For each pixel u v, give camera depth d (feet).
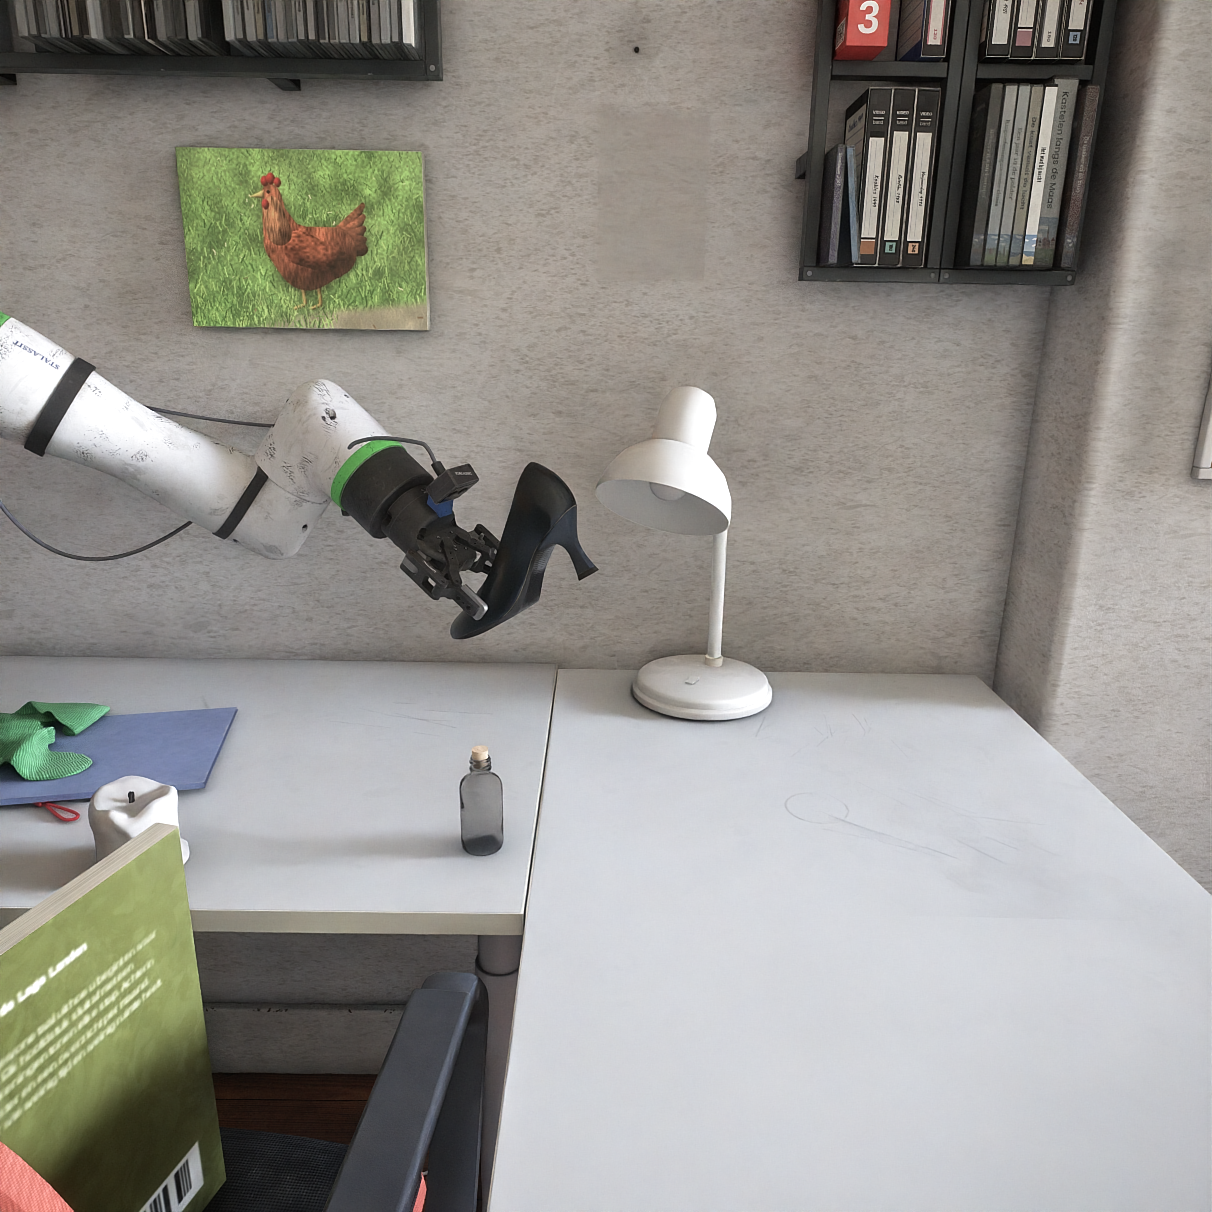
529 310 3.969
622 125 3.763
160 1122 2.257
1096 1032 2.135
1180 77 3.252
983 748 3.587
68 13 3.229
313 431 3.459
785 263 3.918
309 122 3.755
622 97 3.733
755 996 2.231
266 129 3.762
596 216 3.862
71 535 4.245
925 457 4.158
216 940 4.878
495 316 3.975
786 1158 1.796
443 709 3.862
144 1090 2.191
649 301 3.960
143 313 3.966
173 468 3.440
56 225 3.863
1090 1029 2.143
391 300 3.889
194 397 4.068
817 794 3.208
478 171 3.810
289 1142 2.680
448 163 3.801
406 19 3.241
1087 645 3.863
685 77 3.713
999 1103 1.933
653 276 3.931
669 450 3.211
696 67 3.703
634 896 2.615
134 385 4.052
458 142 3.778
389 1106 1.868
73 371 3.257
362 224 3.808
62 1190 1.973
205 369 4.034
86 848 2.805
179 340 3.999
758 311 3.974
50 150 3.781
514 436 4.123
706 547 4.273
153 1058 2.212
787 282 3.940
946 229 3.601
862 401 4.085
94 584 4.313
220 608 4.349
